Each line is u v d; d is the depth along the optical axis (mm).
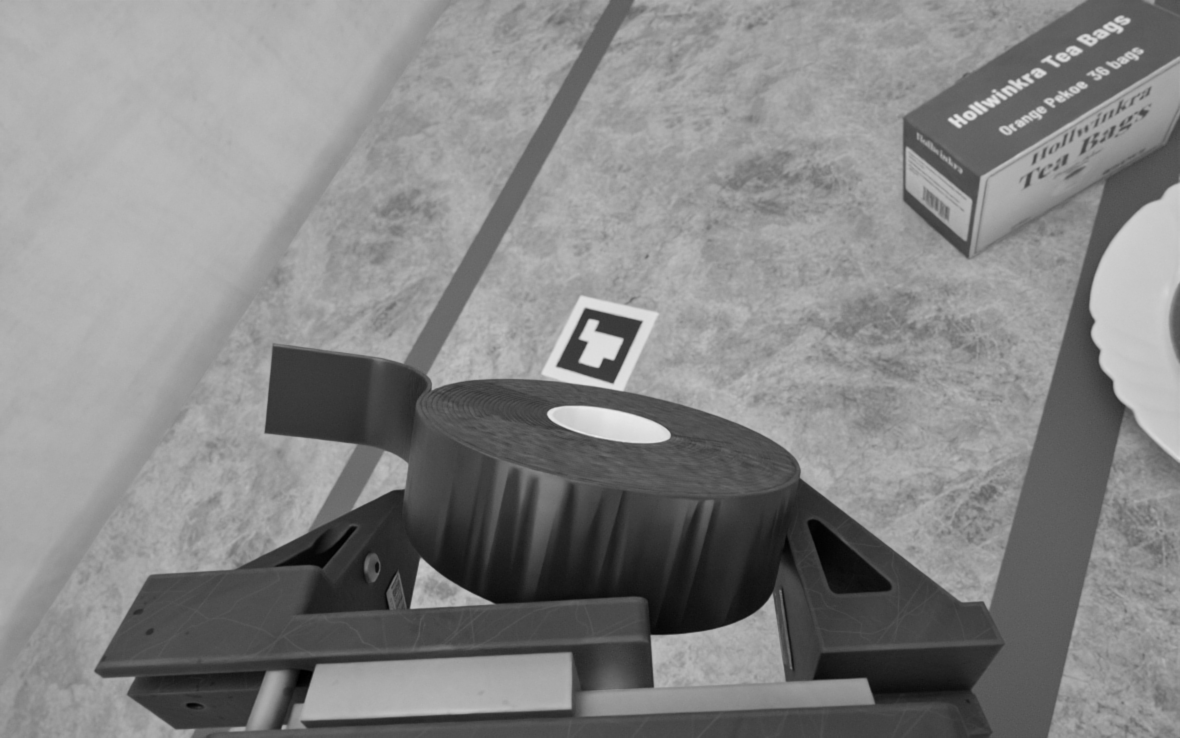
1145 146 388
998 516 346
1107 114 348
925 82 491
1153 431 305
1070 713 299
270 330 709
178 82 713
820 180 492
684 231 525
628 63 654
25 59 606
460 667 94
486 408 136
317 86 844
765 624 370
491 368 547
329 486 565
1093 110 341
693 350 472
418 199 702
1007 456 357
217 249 790
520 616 97
